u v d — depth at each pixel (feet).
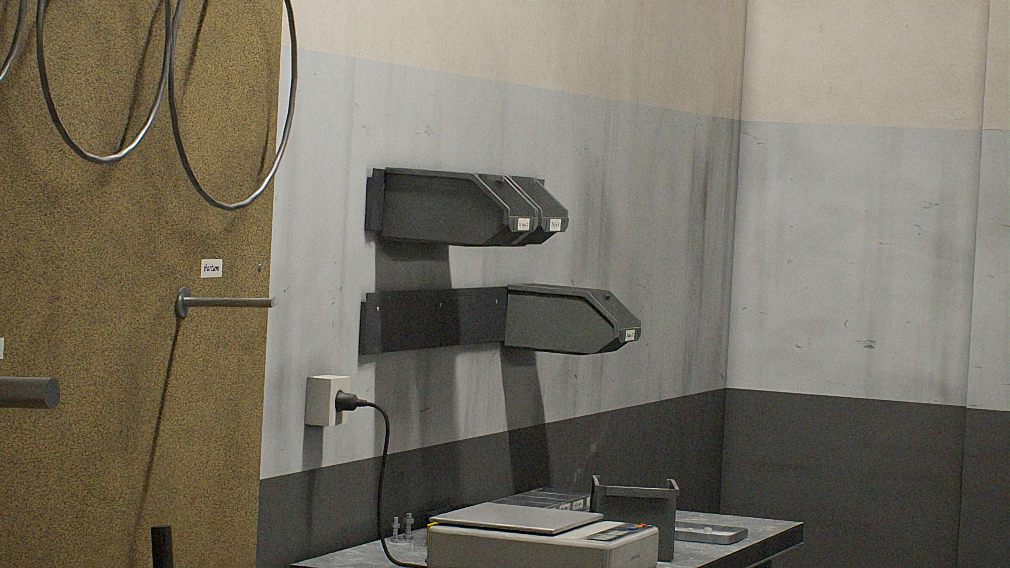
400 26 15.367
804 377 22.412
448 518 14.079
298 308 14.269
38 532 11.668
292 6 13.962
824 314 22.342
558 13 17.968
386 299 15.312
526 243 15.650
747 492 22.605
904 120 22.075
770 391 22.519
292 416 14.282
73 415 11.897
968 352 21.915
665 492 15.056
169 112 12.588
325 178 14.498
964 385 21.931
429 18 15.781
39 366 11.587
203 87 12.906
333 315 14.715
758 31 22.508
